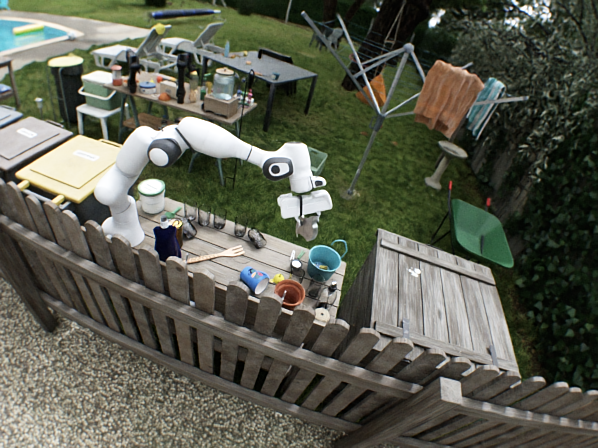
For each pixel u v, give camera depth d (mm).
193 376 1426
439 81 1908
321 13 16847
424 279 1613
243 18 14116
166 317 1173
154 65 4757
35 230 1080
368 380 1000
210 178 3169
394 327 1299
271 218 2899
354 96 6998
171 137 949
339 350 1773
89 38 6382
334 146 4560
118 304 1231
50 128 1655
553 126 3027
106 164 1514
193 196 2870
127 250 942
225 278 1314
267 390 1391
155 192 1399
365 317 1491
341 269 1535
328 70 8553
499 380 909
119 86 2678
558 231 2695
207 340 1198
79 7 9740
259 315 972
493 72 4117
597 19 2853
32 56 4835
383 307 1397
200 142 958
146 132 977
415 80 11580
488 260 2361
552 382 2170
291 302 1295
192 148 971
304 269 1472
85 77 2851
